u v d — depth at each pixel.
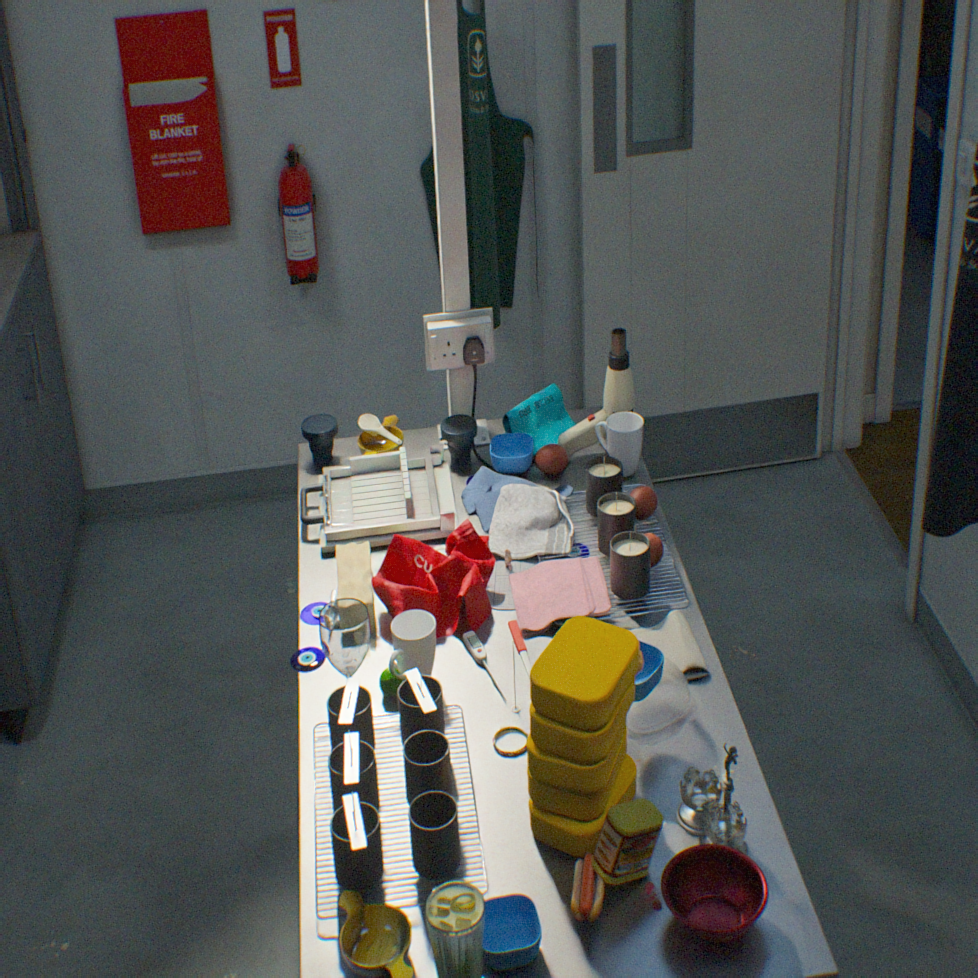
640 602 2.845
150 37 4.492
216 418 5.025
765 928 2.170
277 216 4.768
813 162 4.694
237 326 4.902
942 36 6.999
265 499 5.155
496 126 4.718
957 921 3.431
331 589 2.946
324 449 3.328
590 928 2.191
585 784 2.242
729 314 4.861
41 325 4.578
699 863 2.233
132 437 5.016
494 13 4.592
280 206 4.671
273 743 4.097
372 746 2.500
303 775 2.504
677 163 4.625
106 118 4.580
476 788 2.452
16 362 4.206
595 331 4.810
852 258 4.887
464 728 2.549
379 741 2.563
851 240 4.861
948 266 3.911
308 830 2.396
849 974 3.327
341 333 4.955
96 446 5.014
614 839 2.202
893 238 5.036
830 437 5.163
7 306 4.183
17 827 3.887
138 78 4.536
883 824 3.699
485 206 4.636
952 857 3.594
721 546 4.743
